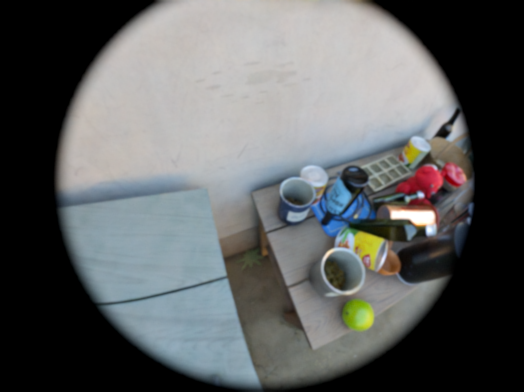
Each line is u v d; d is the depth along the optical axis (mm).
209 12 226
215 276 309
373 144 668
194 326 253
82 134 281
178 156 406
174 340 233
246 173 539
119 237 307
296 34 289
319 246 492
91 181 363
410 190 526
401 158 662
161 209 364
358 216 535
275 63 320
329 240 502
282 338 849
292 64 331
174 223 352
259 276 1034
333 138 554
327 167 679
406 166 656
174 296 273
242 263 1077
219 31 251
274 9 249
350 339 832
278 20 263
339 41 321
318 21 281
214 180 513
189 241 337
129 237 312
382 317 885
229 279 1023
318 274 372
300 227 525
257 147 471
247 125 407
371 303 404
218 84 315
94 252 277
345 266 415
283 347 824
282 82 355
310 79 369
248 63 304
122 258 286
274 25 268
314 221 536
